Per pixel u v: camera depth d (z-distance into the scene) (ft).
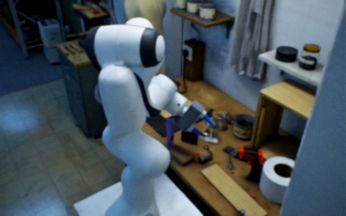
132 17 6.111
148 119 5.390
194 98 5.986
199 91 6.204
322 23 4.094
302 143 2.510
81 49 8.382
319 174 2.464
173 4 6.729
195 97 6.017
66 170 8.164
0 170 8.154
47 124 9.816
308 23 4.259
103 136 3.263
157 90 3.775
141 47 2.513
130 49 2.540
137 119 2.779
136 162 2.962
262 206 3.893
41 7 15.377
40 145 8.983
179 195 4.072
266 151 4.667
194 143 4.847
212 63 6.267
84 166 8.288
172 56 7.442
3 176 7.979
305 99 4.019
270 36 4.860
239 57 5.396
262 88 5.353
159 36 2.591
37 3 15.186
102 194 4.081
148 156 2.915
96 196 4.053
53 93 11.371
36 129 9.602
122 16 9.006
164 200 4.004
